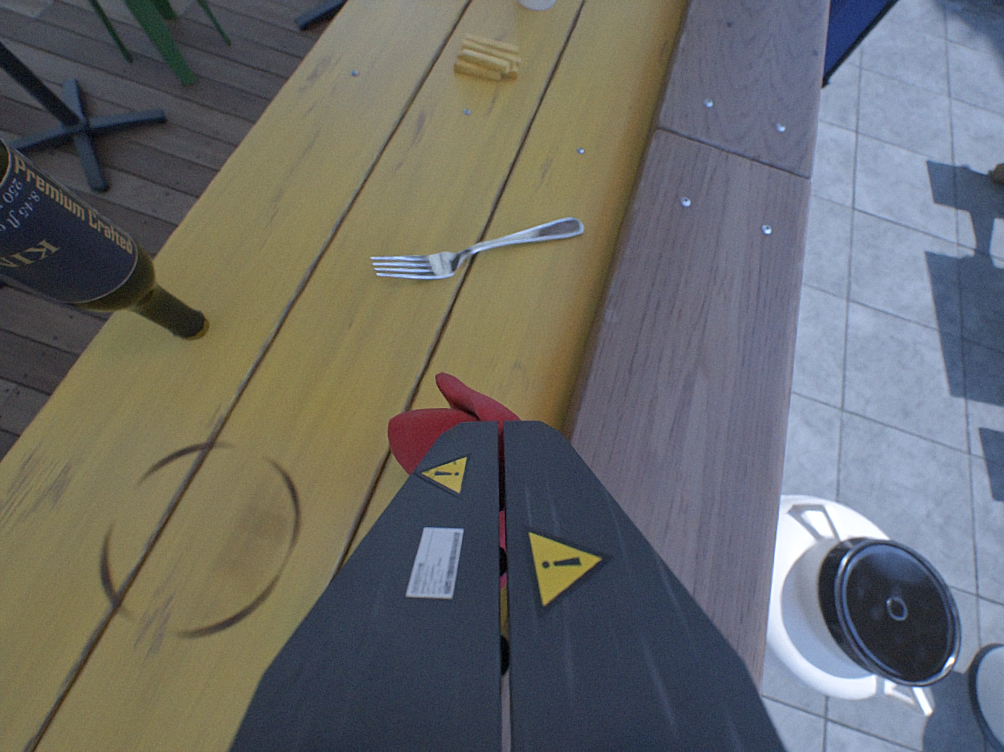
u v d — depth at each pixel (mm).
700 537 245
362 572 65
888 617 708
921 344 1521
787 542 828
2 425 1135
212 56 1623
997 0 2309
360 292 328
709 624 57
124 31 1619
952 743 1117
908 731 1116
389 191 361
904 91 1975
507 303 338
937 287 1613
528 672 52
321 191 354
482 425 99
